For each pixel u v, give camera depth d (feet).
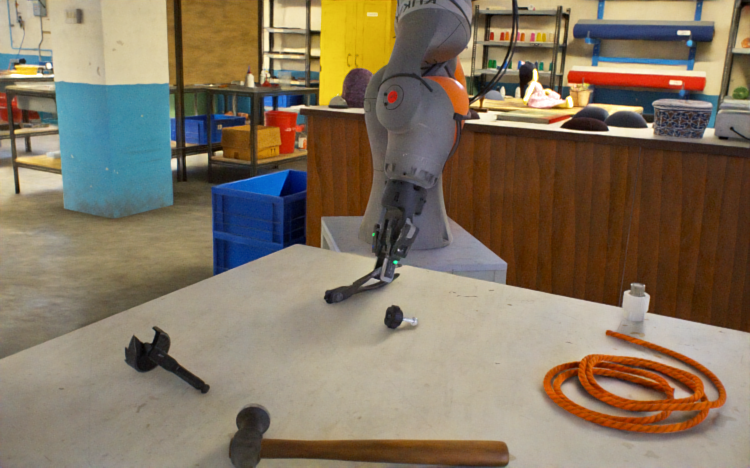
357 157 9.005
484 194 8.265
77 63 14.487
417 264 5.008
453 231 5.975
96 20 13.967
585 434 2.454
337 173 9.204
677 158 7.162
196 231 14.190
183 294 3.661
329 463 2.222
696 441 2.438
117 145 14.713
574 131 7.546
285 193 11.762
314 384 2.740
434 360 2.996
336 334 3.227
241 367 2.859
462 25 3.987
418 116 3.717
